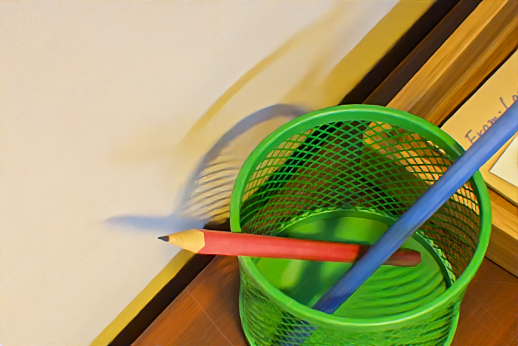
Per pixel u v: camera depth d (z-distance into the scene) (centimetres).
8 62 33.1
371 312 50.6
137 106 41.2
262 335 50.3
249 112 49.7
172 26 39.5
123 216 46.2
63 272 45.0
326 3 48.9
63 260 44.3
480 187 42.3
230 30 43.3
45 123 36.9
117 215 45.6
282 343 49.2
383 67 60.3
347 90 58.1
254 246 40.4
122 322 53.5
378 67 59.7
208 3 40.5
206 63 43.4
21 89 34.5
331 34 51.6
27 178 38.2
